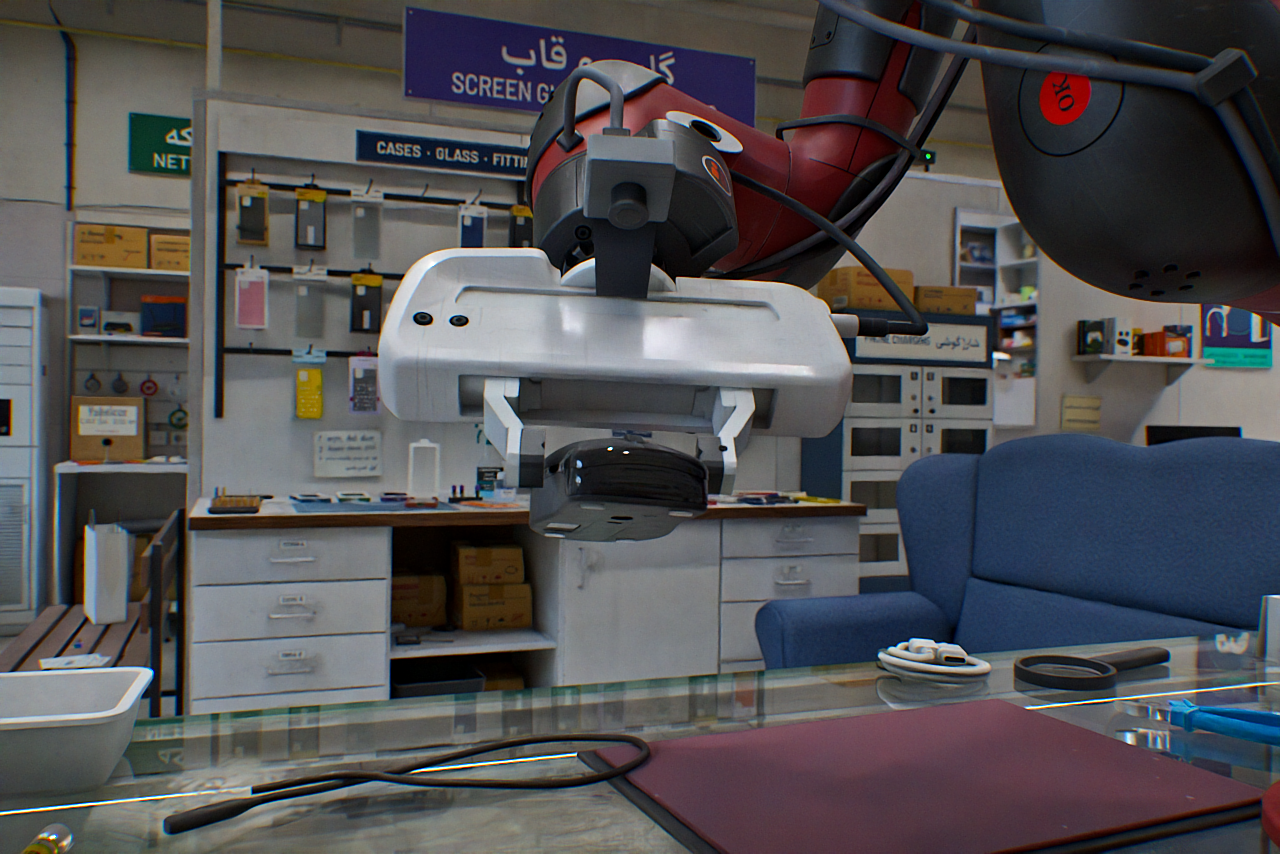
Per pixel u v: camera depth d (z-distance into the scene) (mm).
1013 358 4336
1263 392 4854
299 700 2797
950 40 422
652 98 571
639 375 434
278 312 3340
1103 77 378
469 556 3222
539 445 406
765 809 516
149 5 5783
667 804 521
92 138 5692
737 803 523
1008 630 2989
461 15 3565
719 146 564
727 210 495
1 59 5537
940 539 3233
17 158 5568
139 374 5764
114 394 5722
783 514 3272
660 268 508
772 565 3290
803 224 609
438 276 462
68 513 5380
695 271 517
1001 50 404
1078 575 2844
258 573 2758
